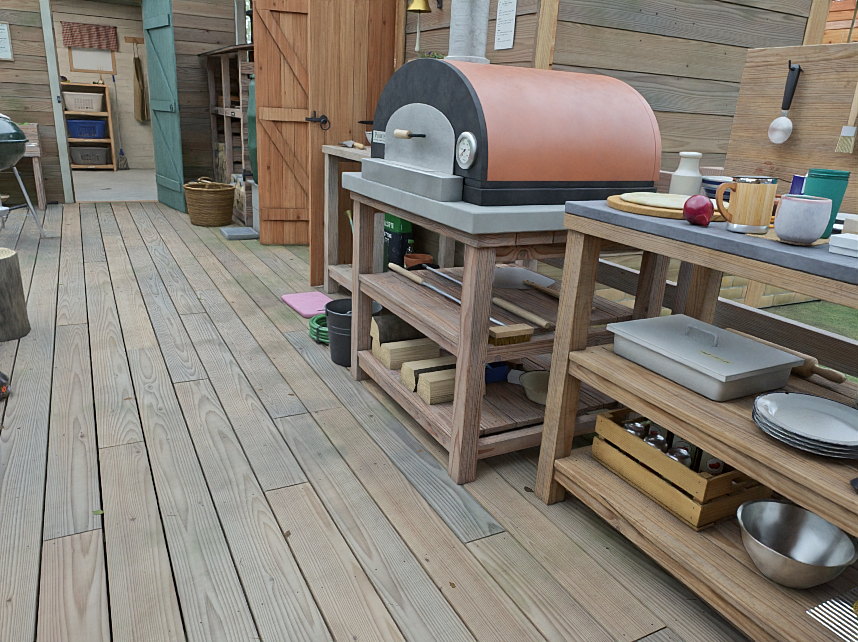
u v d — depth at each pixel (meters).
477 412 1.931
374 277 2.509
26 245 4.697
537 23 2.742
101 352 2.850
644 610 1.525
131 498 1.836
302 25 4.661
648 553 1.574
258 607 1.468
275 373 2.733
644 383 1.562
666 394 1.506
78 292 3.673
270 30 4.608
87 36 8.985
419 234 3.909
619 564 1.677
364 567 1.615
